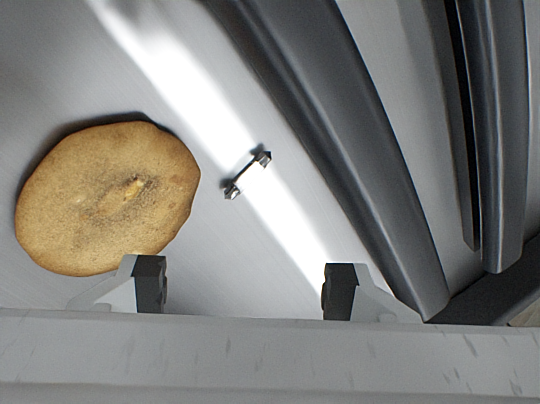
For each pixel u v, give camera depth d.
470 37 0.218
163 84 0.215
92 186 0.224
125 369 0.125
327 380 0.126
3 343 0.129
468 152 0.321
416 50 0.257
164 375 0.124
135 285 0.176
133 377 0.123
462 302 0.505
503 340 0.141
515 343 0.140
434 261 0.348
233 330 0.139
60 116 0.204
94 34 0.182
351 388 0.124
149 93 0.216
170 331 0.137
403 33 0.245
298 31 0.174
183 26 0.197
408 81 0.273
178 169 0.240
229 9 0.161
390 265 0.329
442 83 0.284
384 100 0.278
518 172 0.310
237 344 0.134
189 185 0.252
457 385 0.126
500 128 0.268
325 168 0.247
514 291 0.487
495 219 0.348
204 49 0.210
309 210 0.322
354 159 0.239
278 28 0.170
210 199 0.281
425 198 0.366
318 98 0.203
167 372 0.125
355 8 0.222
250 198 0.293
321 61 0.189
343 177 0.249
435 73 0.276
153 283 0.176
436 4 0.226
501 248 0.381
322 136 0.222
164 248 0.293
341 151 0.232
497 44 0.216
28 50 0.174
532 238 0.501
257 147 0.267
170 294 0.324
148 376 0.123
